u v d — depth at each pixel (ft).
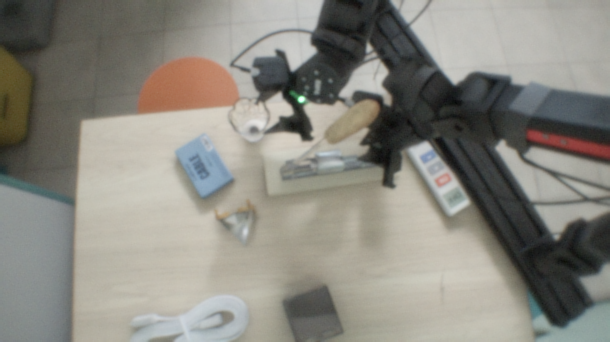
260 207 2.318
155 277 2.216
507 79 1.333
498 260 2.232
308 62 1.624
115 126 2.452
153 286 2.203
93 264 2.234
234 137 2.429
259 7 5.488
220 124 2.451
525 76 5.208
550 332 3.269
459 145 2.296
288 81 1.838
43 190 2.305
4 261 1.892
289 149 2.408
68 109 5.108
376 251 2.251
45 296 2.200
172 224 2.294
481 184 2.212
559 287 2.061
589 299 2.041
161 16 5.464
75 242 2.268
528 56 5.289
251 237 2.274
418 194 2.334
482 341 2.118
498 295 2.182
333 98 1.664
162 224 2.294
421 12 1.653
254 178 2.363
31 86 5.134
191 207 2.319
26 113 4.994
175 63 3.622
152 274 2.220
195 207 2.319
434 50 5.305
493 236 2.268
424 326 2.143
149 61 5.279
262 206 2.320
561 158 4.908
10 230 1.964
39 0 5.190
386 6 2.493
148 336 2.100
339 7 1.603
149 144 2.420
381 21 2.486
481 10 5.478
